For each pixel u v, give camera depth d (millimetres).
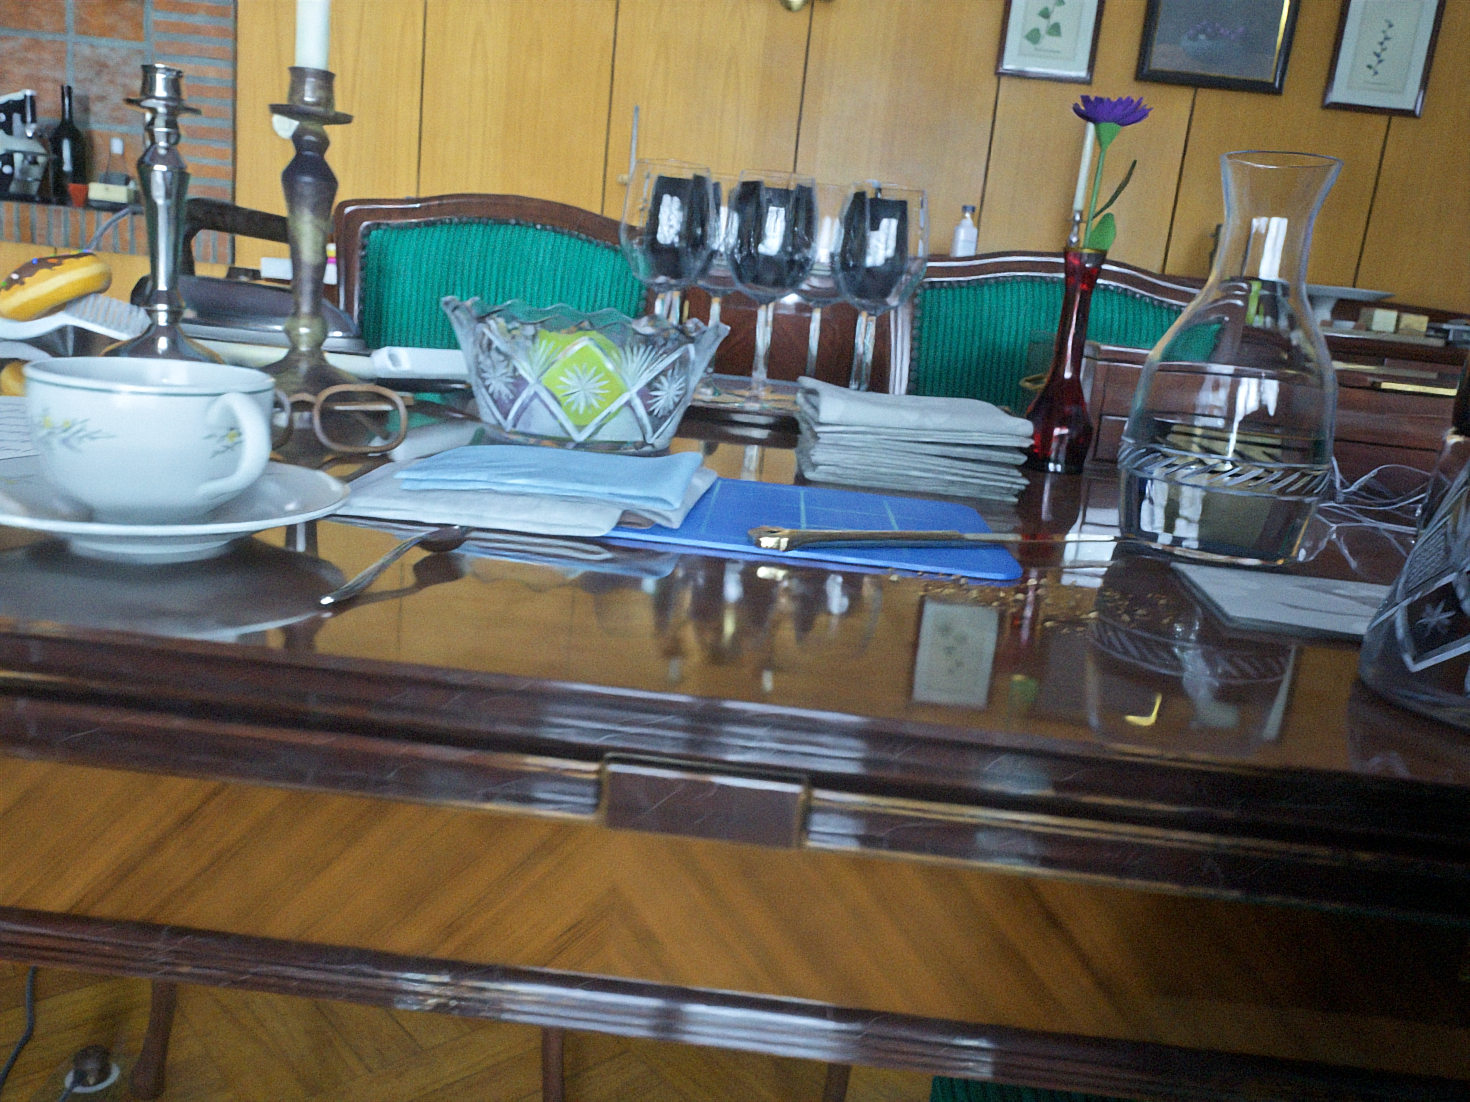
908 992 441
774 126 2965
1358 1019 435
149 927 448
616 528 563
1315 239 2962
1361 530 810
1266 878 374
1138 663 445
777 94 2948
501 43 2953
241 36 2979
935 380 1462
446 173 3028
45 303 1044
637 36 2934
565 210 1496
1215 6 2853
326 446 688
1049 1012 440
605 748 372
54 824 443
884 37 2908
